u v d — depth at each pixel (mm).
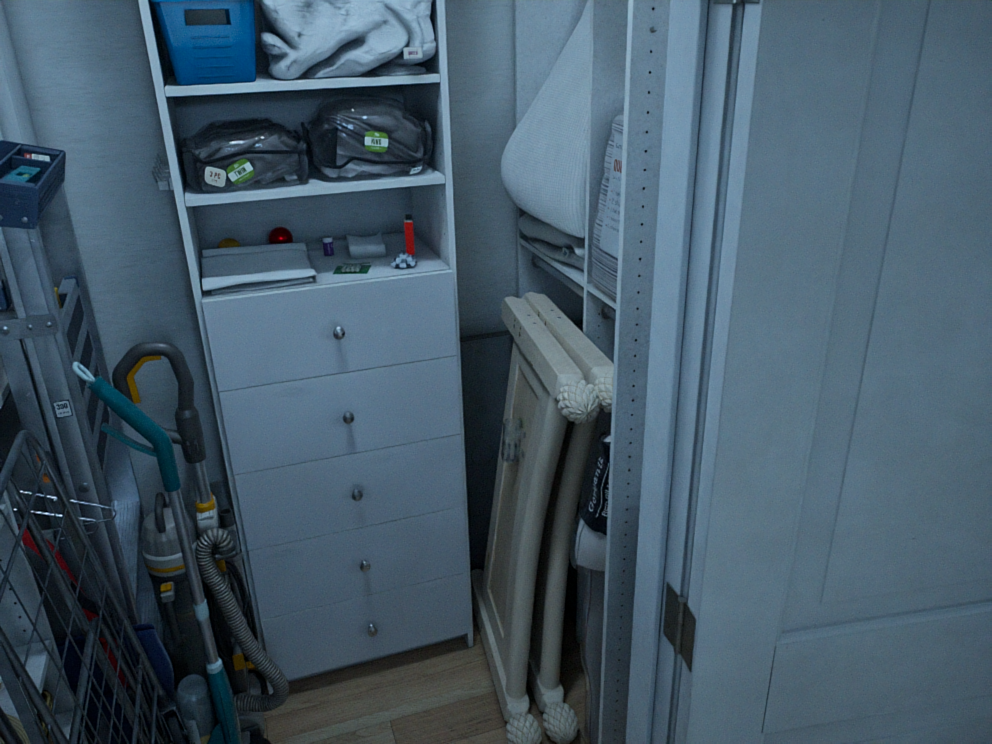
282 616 2156
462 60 2155
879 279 847
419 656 2415
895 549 1009
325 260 2037
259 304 1811
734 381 862
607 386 1727
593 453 2186
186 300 2158
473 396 2499
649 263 1459
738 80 764
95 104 1913
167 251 2094
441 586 2296
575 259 2063
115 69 1899
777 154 767
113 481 2008
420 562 2238
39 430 1473
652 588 1090
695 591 996
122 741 1672
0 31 1712
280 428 1944
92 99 1907
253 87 1654
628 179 1380
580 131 1913
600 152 1853
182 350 2206
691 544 1002
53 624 1554
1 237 1339
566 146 1930
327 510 2076
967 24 750
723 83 785
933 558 1027
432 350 1998
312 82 1687
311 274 1849
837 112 760
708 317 884
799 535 983
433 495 2166
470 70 2172
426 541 2217
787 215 794
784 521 954
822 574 1008
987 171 816
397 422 2044
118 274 2076
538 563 2278
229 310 1794
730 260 816
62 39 1841
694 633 1011
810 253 816
